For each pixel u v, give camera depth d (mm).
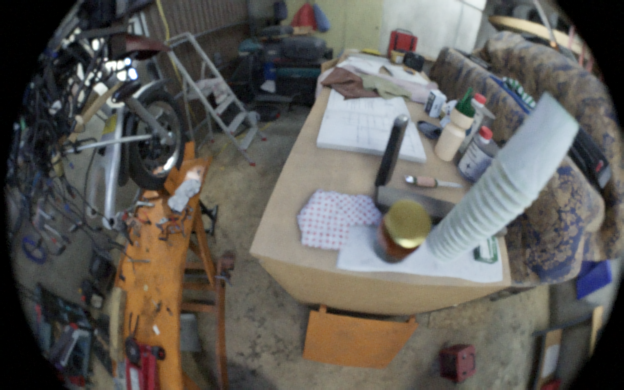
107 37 187
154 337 570
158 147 826
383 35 2257
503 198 160
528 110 354
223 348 967
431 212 351
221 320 1068
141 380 336
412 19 1833
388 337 821
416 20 1820
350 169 455
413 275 311
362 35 2089
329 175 444
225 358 942
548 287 960
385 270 318
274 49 2179
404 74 888
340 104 619
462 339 958
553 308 750
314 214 348
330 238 328
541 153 96
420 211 269
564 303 599
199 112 2368
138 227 893
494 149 355
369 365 928
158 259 815
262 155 2045
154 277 754
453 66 1011
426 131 545
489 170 184
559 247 216
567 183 191
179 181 1117
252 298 1231
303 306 1210
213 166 1978
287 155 2034
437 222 360
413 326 776
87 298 766
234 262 1381
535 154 104
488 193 182
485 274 292
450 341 971
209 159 1242
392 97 671
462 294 347
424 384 808
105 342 650
